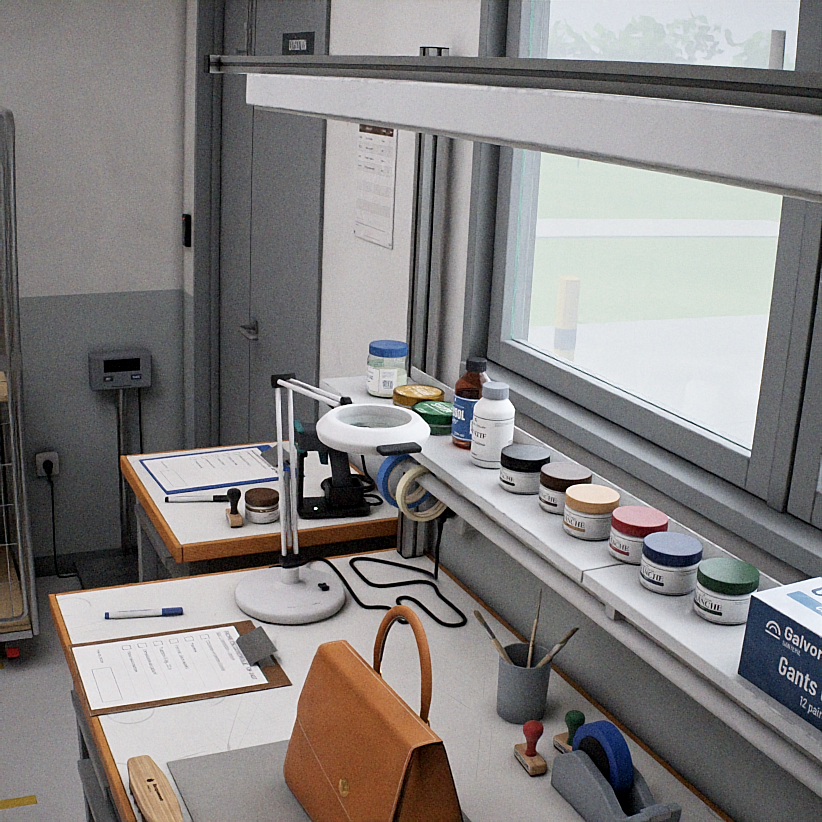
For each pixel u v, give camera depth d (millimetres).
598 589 1305
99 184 3767
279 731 1624
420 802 1262
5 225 2991
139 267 3910
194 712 1659
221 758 1542
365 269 2460
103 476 4069
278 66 1559
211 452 2629
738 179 701
